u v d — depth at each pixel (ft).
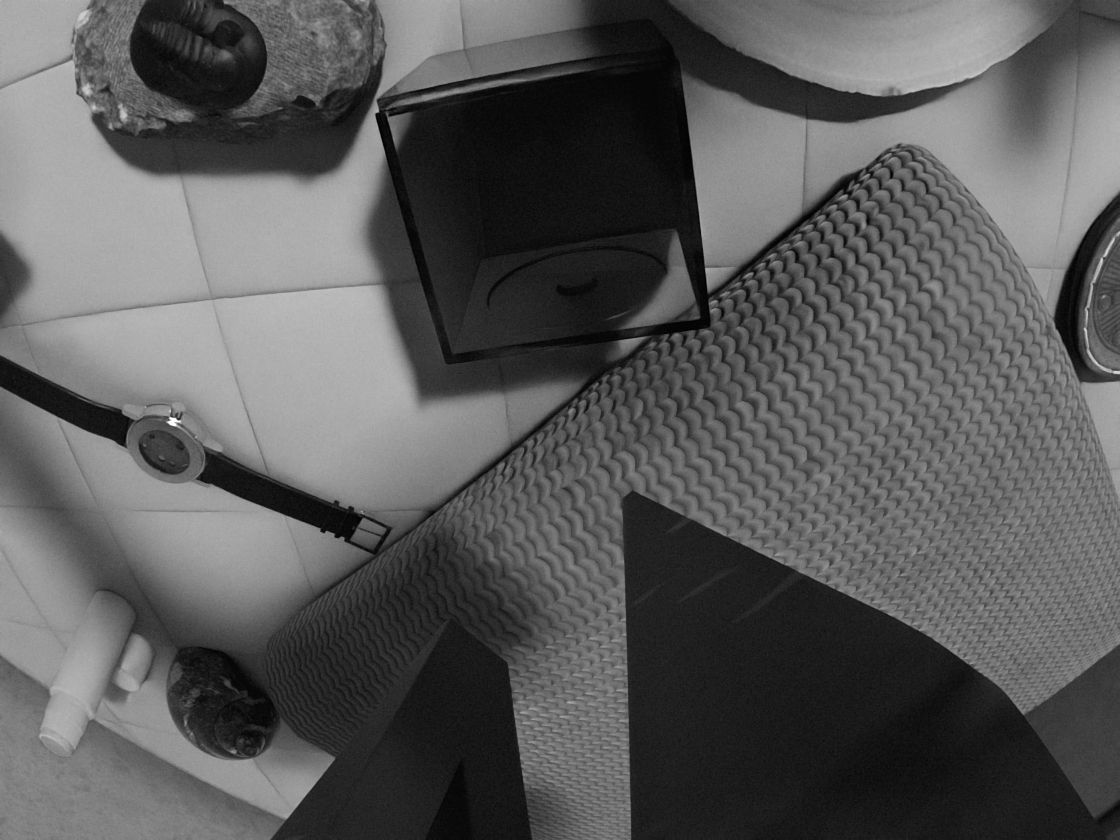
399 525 1.198
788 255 0.807
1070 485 0.789
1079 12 0.721
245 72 0.653
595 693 0.973
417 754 0.248
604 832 1.235
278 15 0.629
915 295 0.692
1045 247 0.917
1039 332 0.694
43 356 1.019
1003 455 0.756
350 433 1.097
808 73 0.749
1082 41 0.743
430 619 0.951
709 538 0.200
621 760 1.083
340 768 0.239
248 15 0.635
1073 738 2.372
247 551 1.242
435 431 1.094
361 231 0.923
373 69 0.745
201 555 1.253
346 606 1.048
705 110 0.838
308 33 0.635
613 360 1.028
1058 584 0.881
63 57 0.758
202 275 0.952
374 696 1.027
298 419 1.084
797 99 0.827
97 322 0.988
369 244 0.933
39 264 0.929
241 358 1.026
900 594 0.880
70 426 1.096
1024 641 0.954
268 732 1.412
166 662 1.453
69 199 0.876
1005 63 0.778
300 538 1.220
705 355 0.819
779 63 0.744
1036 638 0.953
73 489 1.175
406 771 0.239
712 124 0.848
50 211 0.884
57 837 1.453
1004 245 0.667
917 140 0.847
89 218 0.895
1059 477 0.782
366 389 1.055
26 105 0.789
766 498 0.784
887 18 0.706
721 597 0.169
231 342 1.011
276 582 1.284
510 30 0.787
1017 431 0.744
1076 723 2.392
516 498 0.904
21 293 0.954
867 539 0.819
